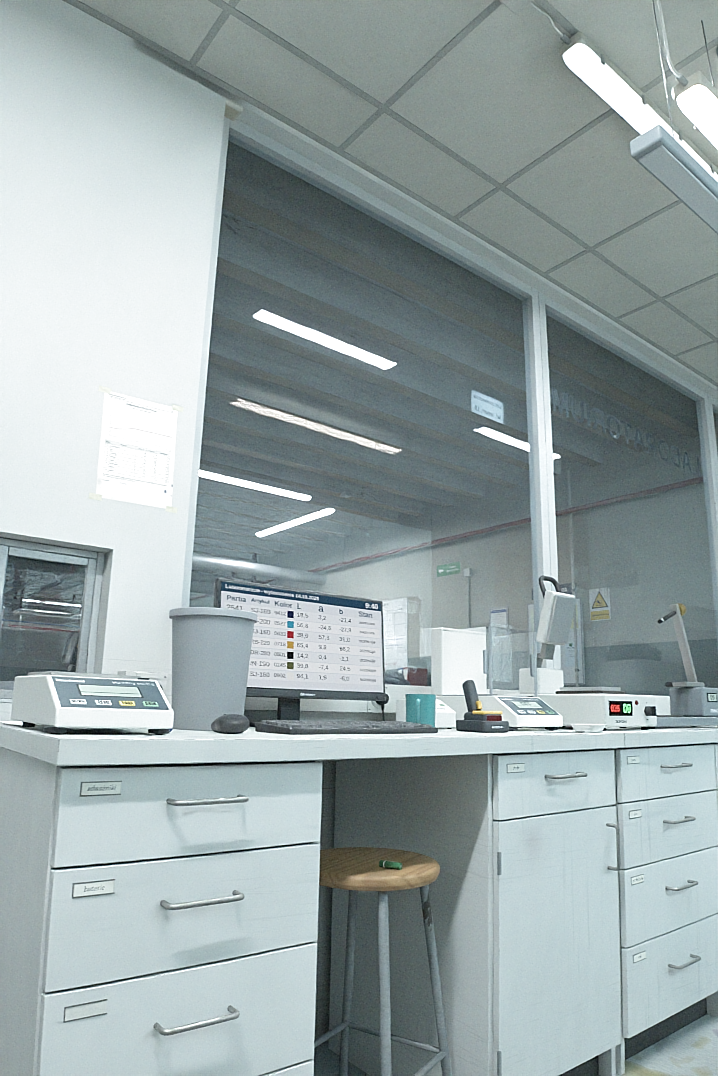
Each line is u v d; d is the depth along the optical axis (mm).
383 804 1894
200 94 2214
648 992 1857
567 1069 1615
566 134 2434
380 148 2533
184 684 1504
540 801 1698
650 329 3704
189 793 1161
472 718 1851
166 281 2033
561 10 1968
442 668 2198
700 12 1942
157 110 2103
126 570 1827
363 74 2217
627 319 3618
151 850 1107
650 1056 1866
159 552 1891
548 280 3303
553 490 3151
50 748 1053
